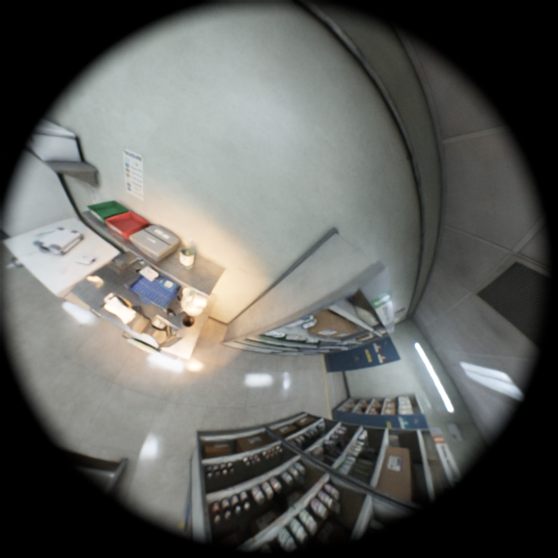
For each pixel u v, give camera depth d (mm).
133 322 207
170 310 571
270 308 631
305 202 395
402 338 1556
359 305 487
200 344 1149
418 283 687
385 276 203
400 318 1570
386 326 596
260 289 834
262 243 553
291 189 362
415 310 1246
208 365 1027
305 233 498
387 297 273
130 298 434
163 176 271
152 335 241
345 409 1194
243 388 1051
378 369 1637
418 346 978
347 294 267
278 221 466
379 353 1387
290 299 506
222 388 912
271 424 765
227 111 142
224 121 168
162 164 232
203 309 846
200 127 168
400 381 1036
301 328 629
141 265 604
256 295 898
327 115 143
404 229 373
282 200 397
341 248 370
